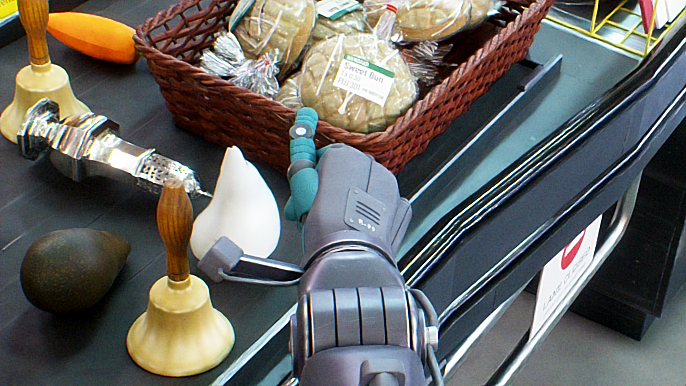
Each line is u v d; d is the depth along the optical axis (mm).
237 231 1091
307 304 801
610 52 1534
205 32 1322
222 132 1256
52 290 1020
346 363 739
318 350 777
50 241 1029
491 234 1284
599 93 1462
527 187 1288
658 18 1579
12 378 1009
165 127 1281
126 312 1083
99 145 1165
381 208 931
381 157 1207
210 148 1268
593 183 1463
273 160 1245
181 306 1023
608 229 1861
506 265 1337
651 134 1564
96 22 1325
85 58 1346
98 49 1324
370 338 785
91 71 1330
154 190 1164
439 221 1209
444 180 1277
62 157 1160
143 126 1276
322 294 798
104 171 1170
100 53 1326
